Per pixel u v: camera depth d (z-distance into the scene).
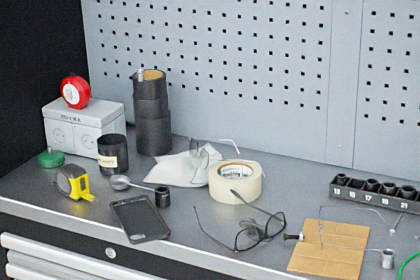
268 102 1.693
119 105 1.753
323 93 1.617
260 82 1.680
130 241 1.403
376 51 1.520
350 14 1.512
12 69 1.646
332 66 1.579
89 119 1.700
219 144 1.799
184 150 1.776
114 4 1.779
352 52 1.544
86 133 1.725
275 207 1.523
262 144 1.749
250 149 1.768
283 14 1.583
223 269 1.382
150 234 1.436
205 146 1.745
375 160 1.627
